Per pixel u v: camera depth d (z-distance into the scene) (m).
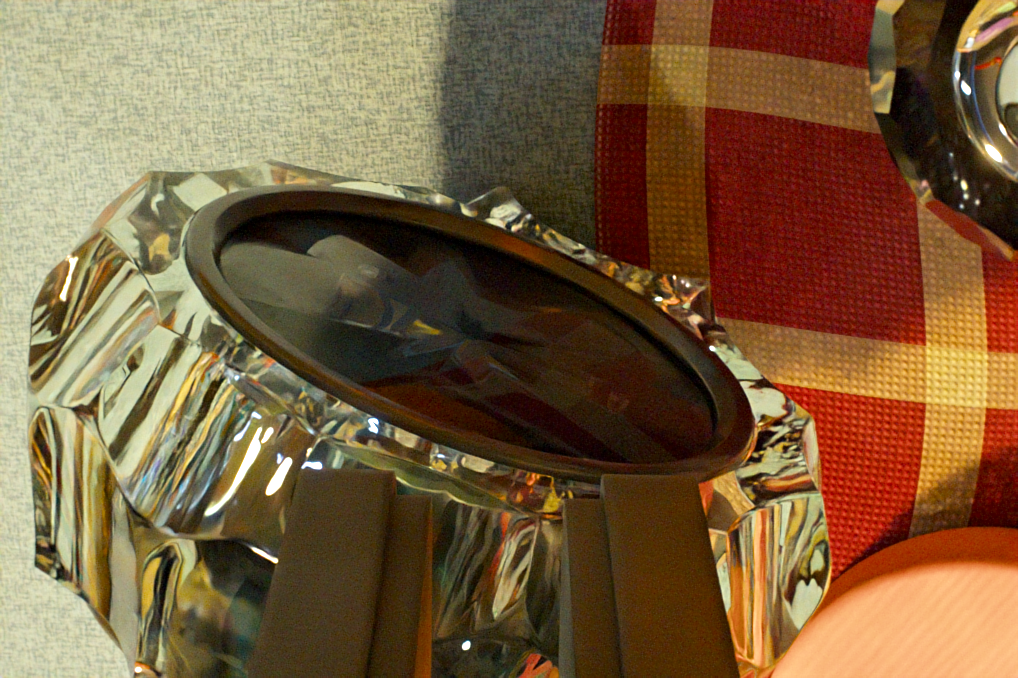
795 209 0.413
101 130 0.448
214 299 0.325
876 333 0.414
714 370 0.371
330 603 0.101
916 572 0.404
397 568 0.108
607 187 0.421
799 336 0.418
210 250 0.339
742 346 0.422
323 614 0.100
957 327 0.409
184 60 0.440
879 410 0.418
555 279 0.394
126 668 0.478
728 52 0.409
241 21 0.434
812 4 0.402
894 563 0.410
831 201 0.410
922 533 0.422
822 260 0.414
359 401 0.310
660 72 0.413
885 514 0.423
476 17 0.421
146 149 0.447
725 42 0.409
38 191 0.456
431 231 0.392
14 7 0.447
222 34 0.436
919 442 0.417
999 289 0.404
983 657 0.404
